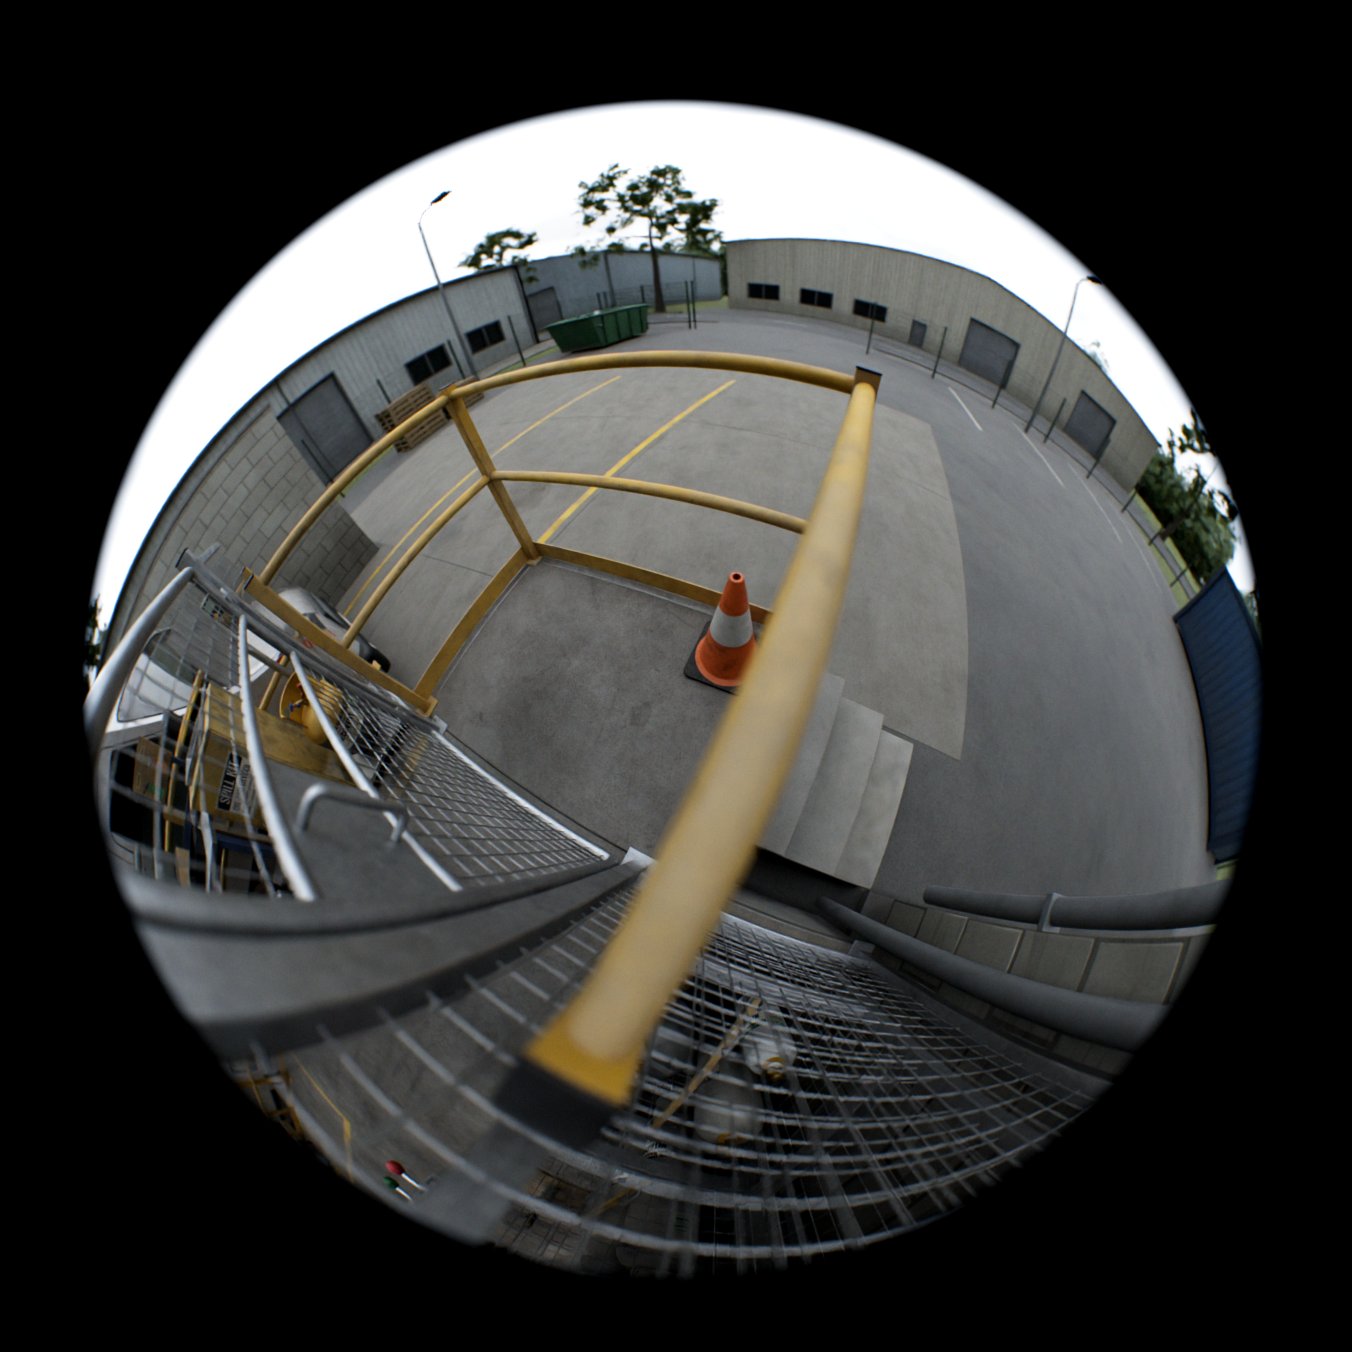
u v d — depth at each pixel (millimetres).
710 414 3386
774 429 3127
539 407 4302
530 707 1257
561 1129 54
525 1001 799
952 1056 233
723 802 142
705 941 127
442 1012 744
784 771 155
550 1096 64
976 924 451
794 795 1186
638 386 4189
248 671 242
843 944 821
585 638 1360
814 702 1323
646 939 121
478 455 984
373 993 85
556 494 2829
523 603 1480
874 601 2029
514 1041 715
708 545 2326
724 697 1206
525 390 5183
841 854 1202
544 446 3410
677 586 1350
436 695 1326
